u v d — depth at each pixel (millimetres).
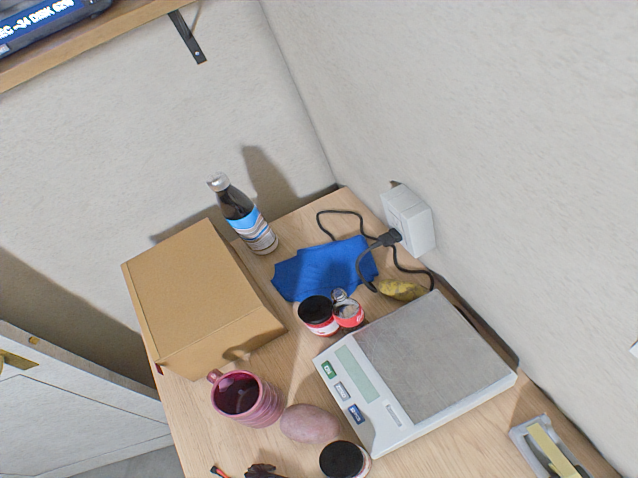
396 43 420
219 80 827
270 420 720
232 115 898
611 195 282
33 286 999
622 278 321
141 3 439
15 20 415
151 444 1575
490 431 637
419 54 395
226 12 733
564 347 491
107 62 713
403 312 742
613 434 496
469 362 653
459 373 647
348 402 696
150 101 800
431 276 844
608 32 209
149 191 950
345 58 564
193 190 999
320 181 1144
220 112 881
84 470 1640
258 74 851
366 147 736
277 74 868
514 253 475
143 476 1592
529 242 430
